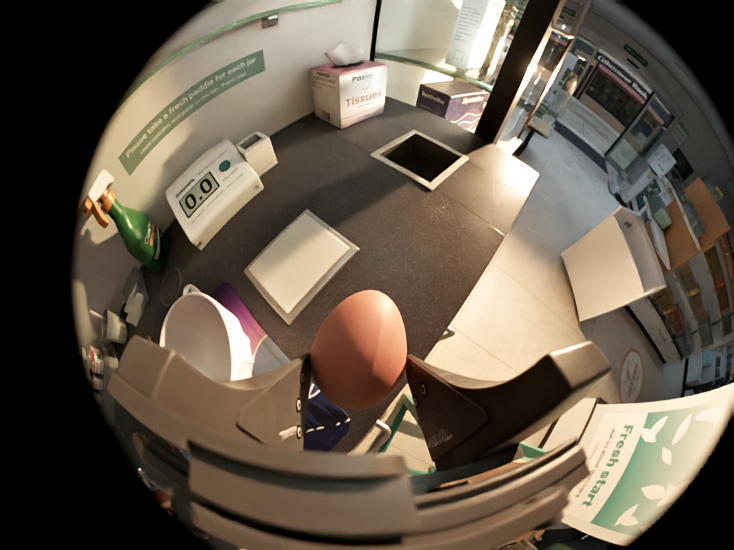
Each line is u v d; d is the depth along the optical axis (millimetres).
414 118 405
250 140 254
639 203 2045
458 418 68
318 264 238
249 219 257
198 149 203
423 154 410
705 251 541
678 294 1089
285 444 61
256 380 61
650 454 254
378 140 354
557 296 1380
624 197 2173
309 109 365
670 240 929
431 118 416
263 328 209
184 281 202
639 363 1285
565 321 1316
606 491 302
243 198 255
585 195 2007
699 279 786
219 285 212
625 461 351
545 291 1378
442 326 245
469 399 63
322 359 106
